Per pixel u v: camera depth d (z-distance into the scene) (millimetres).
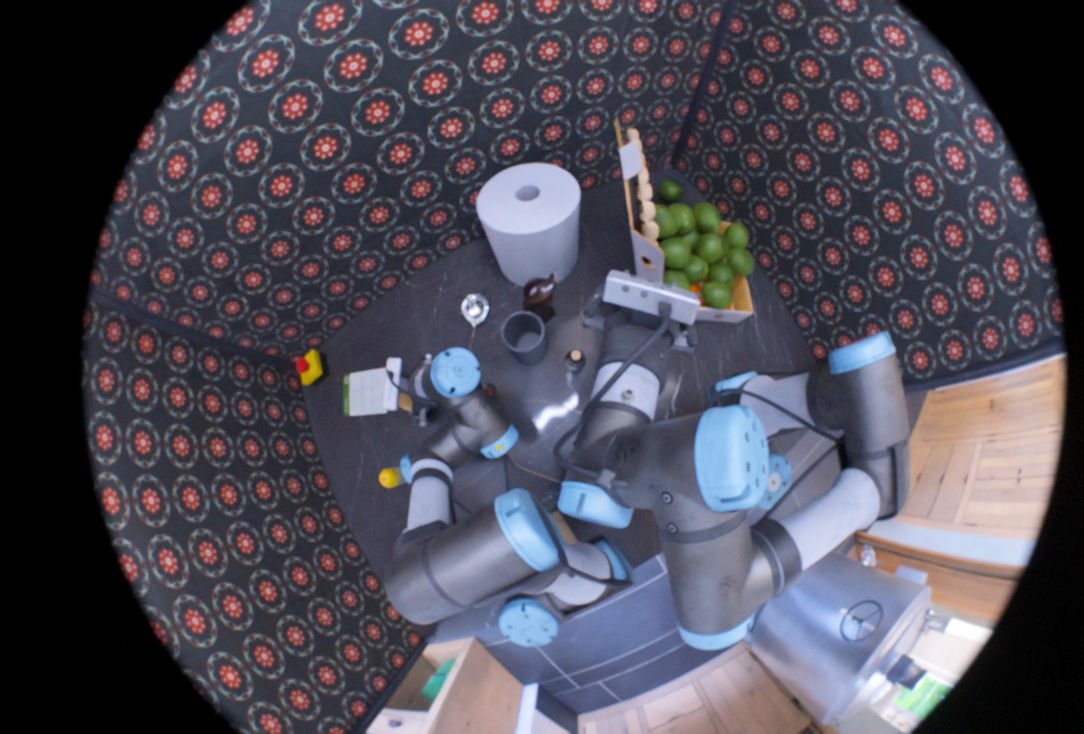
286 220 263
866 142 186
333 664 187
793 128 305
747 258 506
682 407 573
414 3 90
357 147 257
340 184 292
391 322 600
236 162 108
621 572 324
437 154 366
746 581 128
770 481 337
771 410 296
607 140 519
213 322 244
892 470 129
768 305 622
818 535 134
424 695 653
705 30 235
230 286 242
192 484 130
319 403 559
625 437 194
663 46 282
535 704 809
